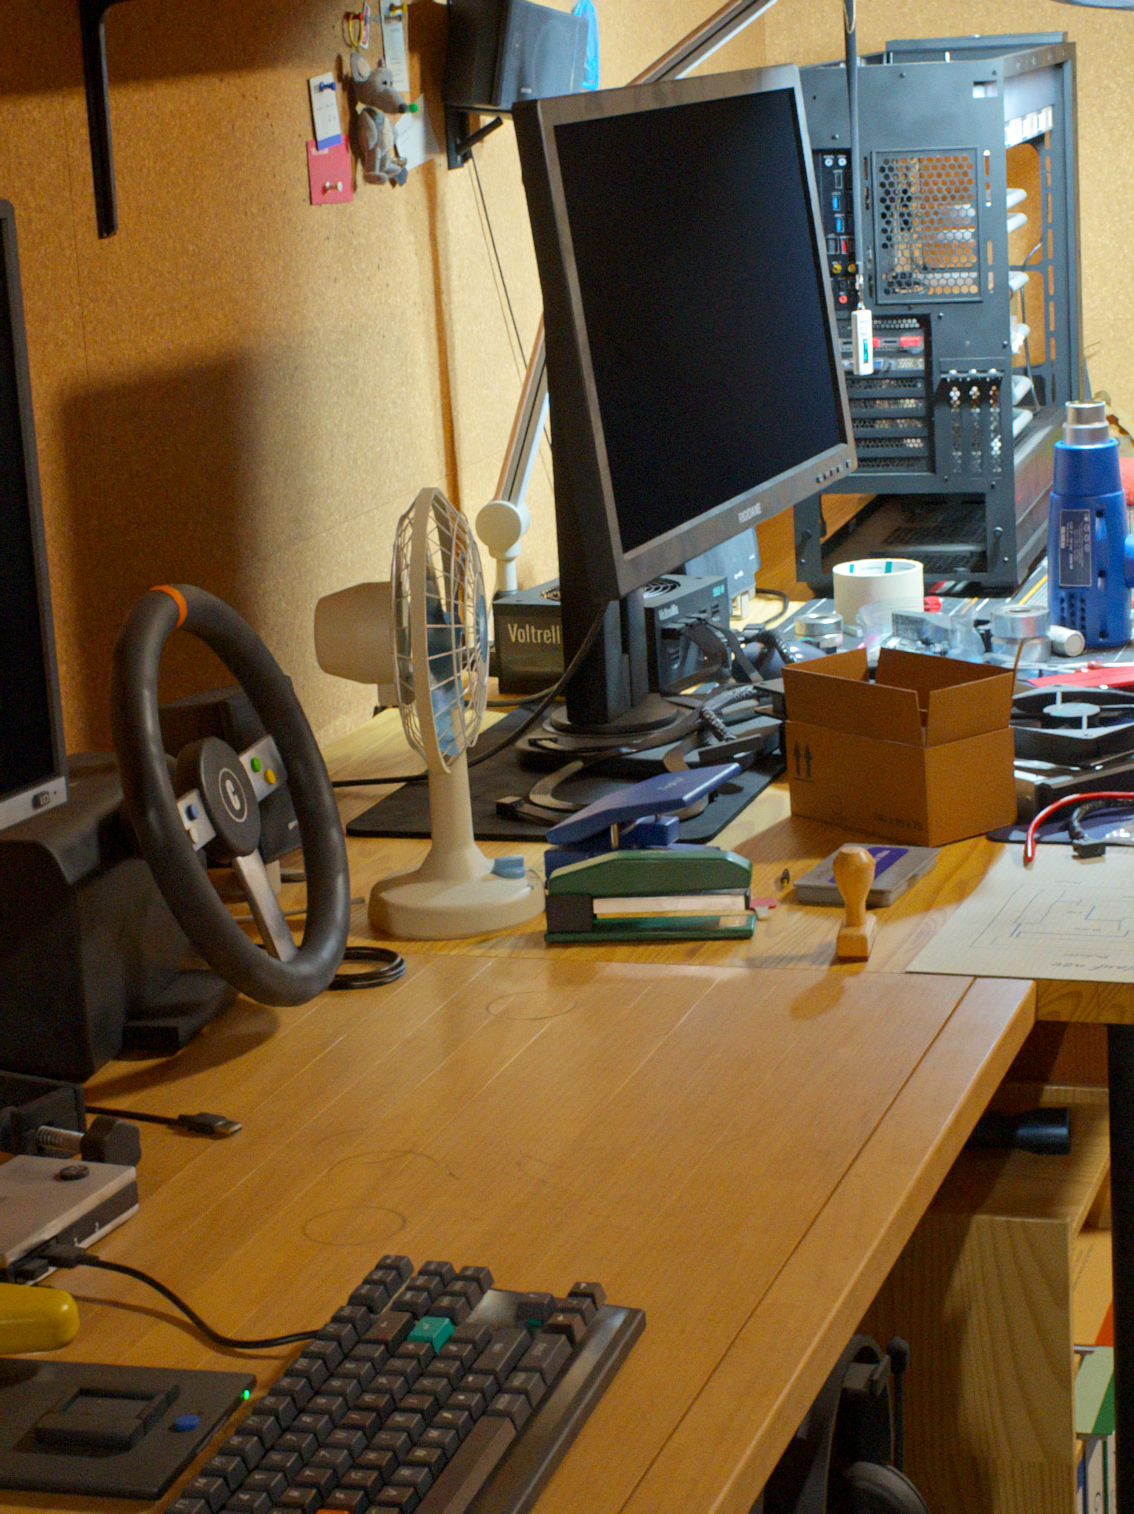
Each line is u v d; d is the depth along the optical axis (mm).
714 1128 1855
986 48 3750
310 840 2152
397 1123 1894
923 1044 1977
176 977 2135
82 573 2445
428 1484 1378
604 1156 1821
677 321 2589
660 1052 1992
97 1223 1728
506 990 2133
